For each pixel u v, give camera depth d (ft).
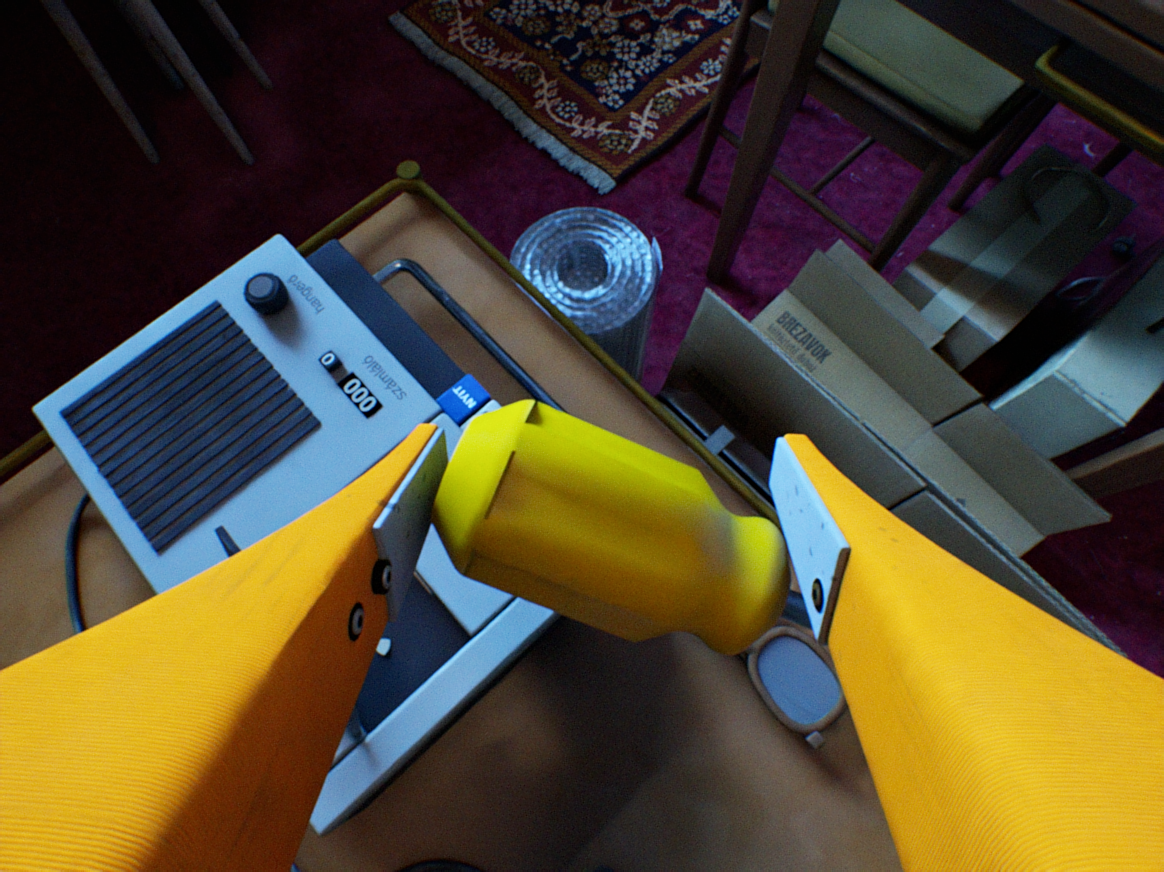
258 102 4.841
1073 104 1.992
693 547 0.303
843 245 3.463
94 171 4.679
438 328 1.544
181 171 4.650
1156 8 1.542
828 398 2.334
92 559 1.388
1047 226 3.321
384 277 1.507
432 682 1.071
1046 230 3.314
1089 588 3.478
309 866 1.183
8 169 4.715
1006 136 3.701
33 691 0.180
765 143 3.010
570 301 2.333
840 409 2.318
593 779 1.213
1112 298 3.148
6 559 1.395
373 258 1.616
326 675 0.226
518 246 2.419
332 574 0.236
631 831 1.183
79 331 4.239
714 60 4.784
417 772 1.228
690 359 2.885
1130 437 3.745
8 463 1.416
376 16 5.093
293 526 0.263
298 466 1.205
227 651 0.195
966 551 2.250
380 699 1.132
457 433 1.215
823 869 1.153
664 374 3.984
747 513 1.369
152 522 1.179
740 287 4.167
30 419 4.041
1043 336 3.976
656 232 4.330
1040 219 3.318
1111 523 3.587
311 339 1.293
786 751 1.217
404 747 1.039
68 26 3.749
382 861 1.182
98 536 1.404
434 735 1.099
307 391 1.255
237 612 0.212
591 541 0.298
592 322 2.301
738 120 4.618
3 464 1.414
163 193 4.590
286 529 0.261
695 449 1.372
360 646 0.257
